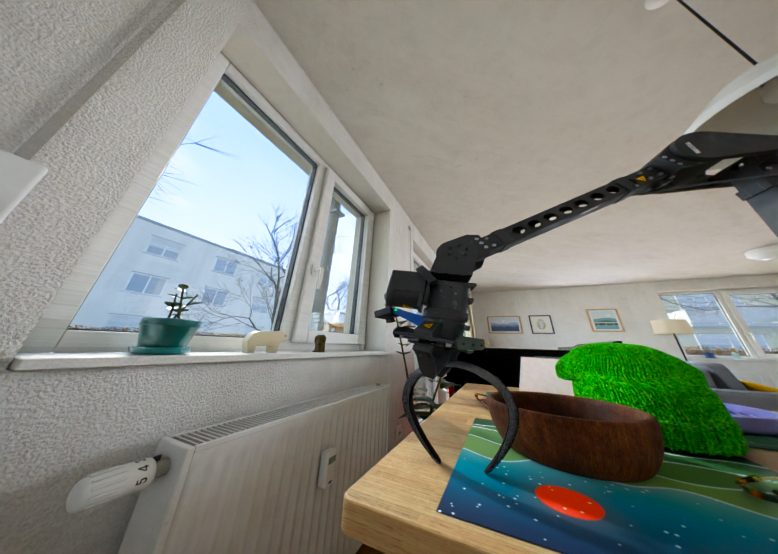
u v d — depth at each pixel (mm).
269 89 950
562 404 394
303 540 546
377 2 820
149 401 437
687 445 318
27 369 314
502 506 202
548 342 4153
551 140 1335
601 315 3975
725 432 317
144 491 382
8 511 303
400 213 1966
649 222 2136
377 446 883
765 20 834
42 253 356
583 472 250
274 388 672
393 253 1681
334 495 649
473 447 321
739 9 809
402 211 2025
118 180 444
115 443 392
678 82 1032
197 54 617
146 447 424
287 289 972
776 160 318
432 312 320
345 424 741
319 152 1256
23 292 337
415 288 331
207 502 391
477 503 205
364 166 1457
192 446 387
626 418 322
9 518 303
